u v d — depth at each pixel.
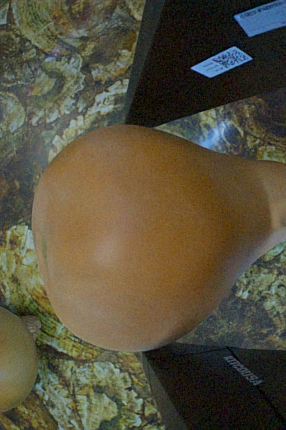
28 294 0.264
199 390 0.066
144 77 0.077
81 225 0.080
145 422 0.239
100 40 0.270
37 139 0.273
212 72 0.076
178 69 0.074
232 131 0.244
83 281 0.078
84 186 0.081
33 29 0.284
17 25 0.288
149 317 0.079
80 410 0.249
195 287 0.081
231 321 0.234
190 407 0.059
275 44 0.064
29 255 0.266
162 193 0.079
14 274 0.268
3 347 0.202
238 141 0.243
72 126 0.268
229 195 0.093
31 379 0.216
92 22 0.273
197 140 0.248
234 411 0.055
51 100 0.273
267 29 0.059
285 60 0.071
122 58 0.264
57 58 0.276
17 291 0.266
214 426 0.051
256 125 0.241
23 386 0.208
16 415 0.259
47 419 0.254
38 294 0.263
